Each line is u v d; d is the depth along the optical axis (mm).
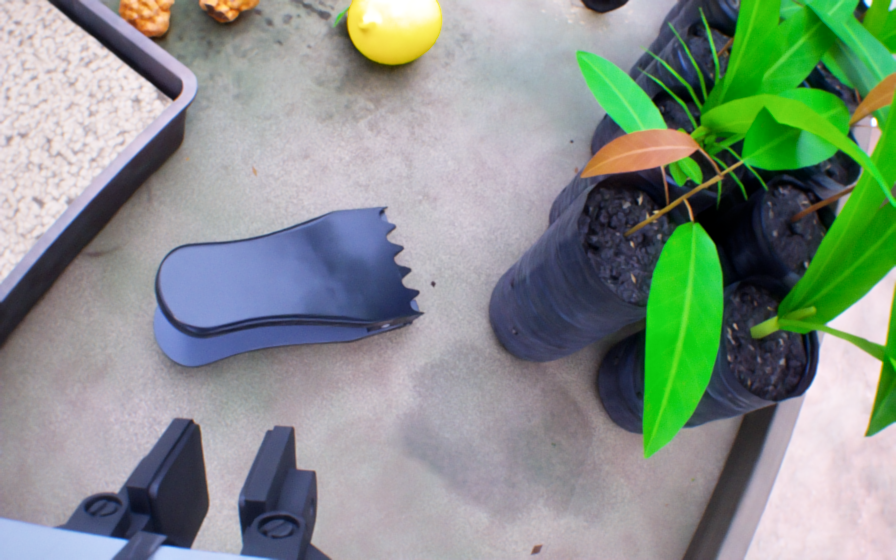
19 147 332
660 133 242
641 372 380
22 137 334
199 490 173
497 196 460
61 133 342
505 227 455
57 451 330
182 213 399
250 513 141
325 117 446
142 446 347
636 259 319
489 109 482
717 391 322
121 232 383
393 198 440
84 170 340
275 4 468
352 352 401
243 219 409
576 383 437
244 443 365
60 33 361
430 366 413
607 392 417
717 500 424
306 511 156
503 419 415
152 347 367
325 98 451
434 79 479
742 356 316
